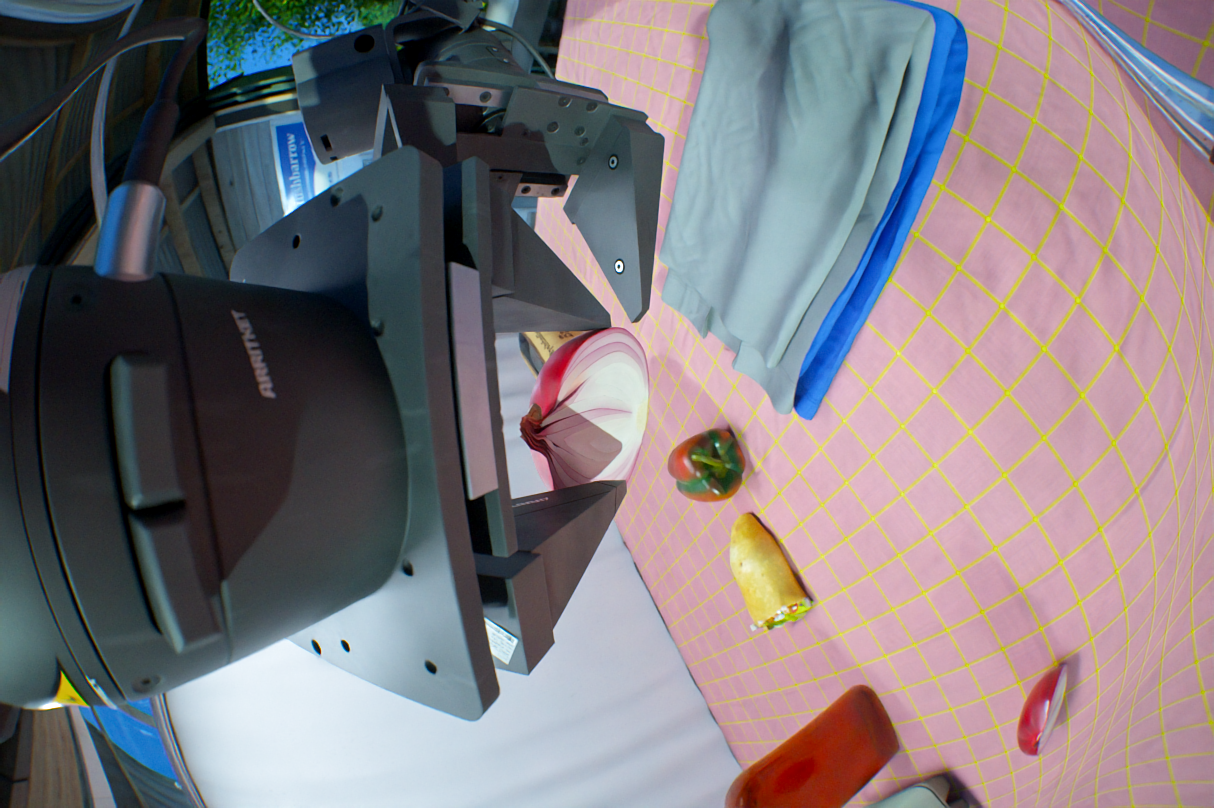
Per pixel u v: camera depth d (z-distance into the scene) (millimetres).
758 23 254
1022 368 180
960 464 227
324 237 68
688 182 401
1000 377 195
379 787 398
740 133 329
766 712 445
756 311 351
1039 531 171
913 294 243
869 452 296
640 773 491
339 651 73
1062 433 158
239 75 1574
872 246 251
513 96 161
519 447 873
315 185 1935
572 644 627
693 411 508
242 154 1959
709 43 318
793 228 300
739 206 355
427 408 60
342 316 61
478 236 75
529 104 166
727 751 531
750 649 466
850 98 223
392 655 67
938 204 210
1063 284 146
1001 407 196
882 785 266
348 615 70
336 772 391
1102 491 128
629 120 195
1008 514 194
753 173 330
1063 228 136
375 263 63
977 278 198
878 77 195
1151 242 69
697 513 535
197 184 1877
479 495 69
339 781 382
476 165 75
